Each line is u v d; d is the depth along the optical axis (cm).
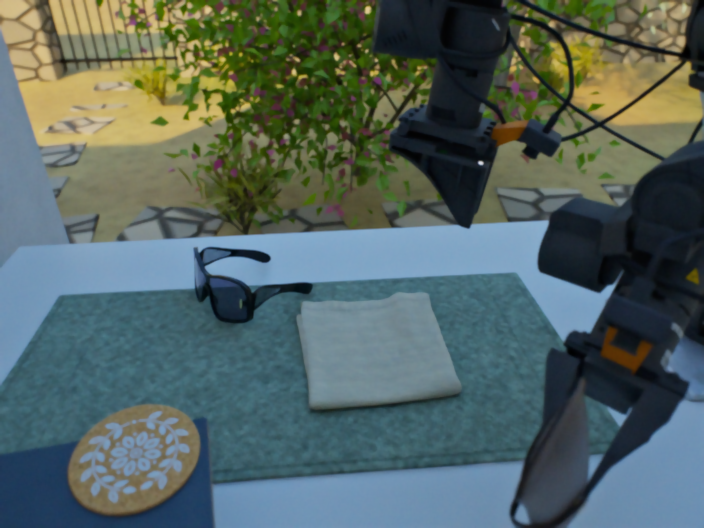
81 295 77.6
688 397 60.6
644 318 31.3
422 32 46.8
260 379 62.8
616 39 54.8
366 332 69.0
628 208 40.3
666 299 38.8
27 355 66.3
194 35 228.6
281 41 235.1
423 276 82.9
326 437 55.5
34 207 119.6
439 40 46.8
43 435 55.6
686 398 60.9
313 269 84.6
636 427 33.9
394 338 67.8
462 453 53.8
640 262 41.1
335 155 246.6
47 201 126.6
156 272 83.7
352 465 52.5
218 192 231.6
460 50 48.4
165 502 40.2
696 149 36.9
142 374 63.5
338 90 216.7
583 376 40.3
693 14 52.6
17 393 60.8
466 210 55.4
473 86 49.8
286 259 87.2
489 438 55.4
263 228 259.1
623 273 42.2
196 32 257.7
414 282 80.6
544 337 69.5
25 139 117.9
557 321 73.1
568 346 38.3
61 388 61.5
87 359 65.7
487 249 90.1
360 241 92.4
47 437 55.4
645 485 51.1
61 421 57.3
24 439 55.2
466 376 63.3
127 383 62.2
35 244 118.7
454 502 49.6
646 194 37.5
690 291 37.9
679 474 52.2
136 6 232.9
